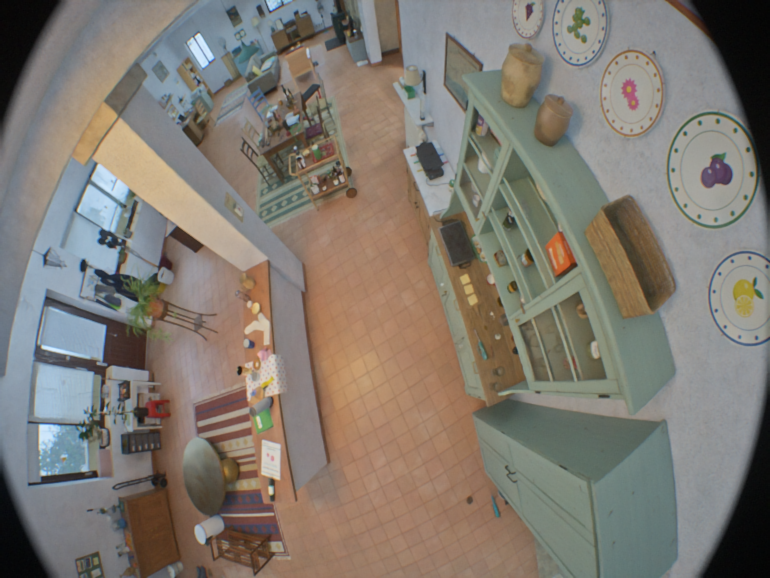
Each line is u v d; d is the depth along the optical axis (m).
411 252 3.027
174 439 2.917
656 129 0.336
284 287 2.586
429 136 2.651
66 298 1.855
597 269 0.577
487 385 1.616
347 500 2.310
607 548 0.382
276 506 2.397
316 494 2.382
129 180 0.928
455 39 1.258
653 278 0.469
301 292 3.065
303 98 3.740
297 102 3.466
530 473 1.010
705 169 0.212
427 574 1.885
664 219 0.402
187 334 3.436
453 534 1.989
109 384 2.441
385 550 2.060
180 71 4.816
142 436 2.604
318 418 2.557
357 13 4.030
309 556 2.147
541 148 0.744
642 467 0.428
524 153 0.756
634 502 0.400
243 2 4.472
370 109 4.089
